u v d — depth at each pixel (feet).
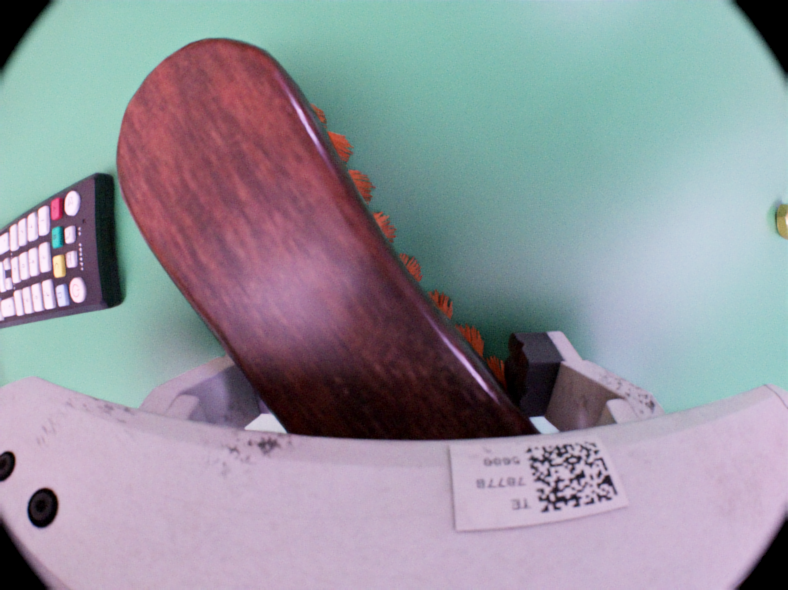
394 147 0.319
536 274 0.333
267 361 0.209
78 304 0.303
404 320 0.204
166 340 0.352
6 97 0.294
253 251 0.200
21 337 0.366
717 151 0.300
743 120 0.286
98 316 0.352
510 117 0.312
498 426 0.212
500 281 0.335
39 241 0.289
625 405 0.193
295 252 0.200
